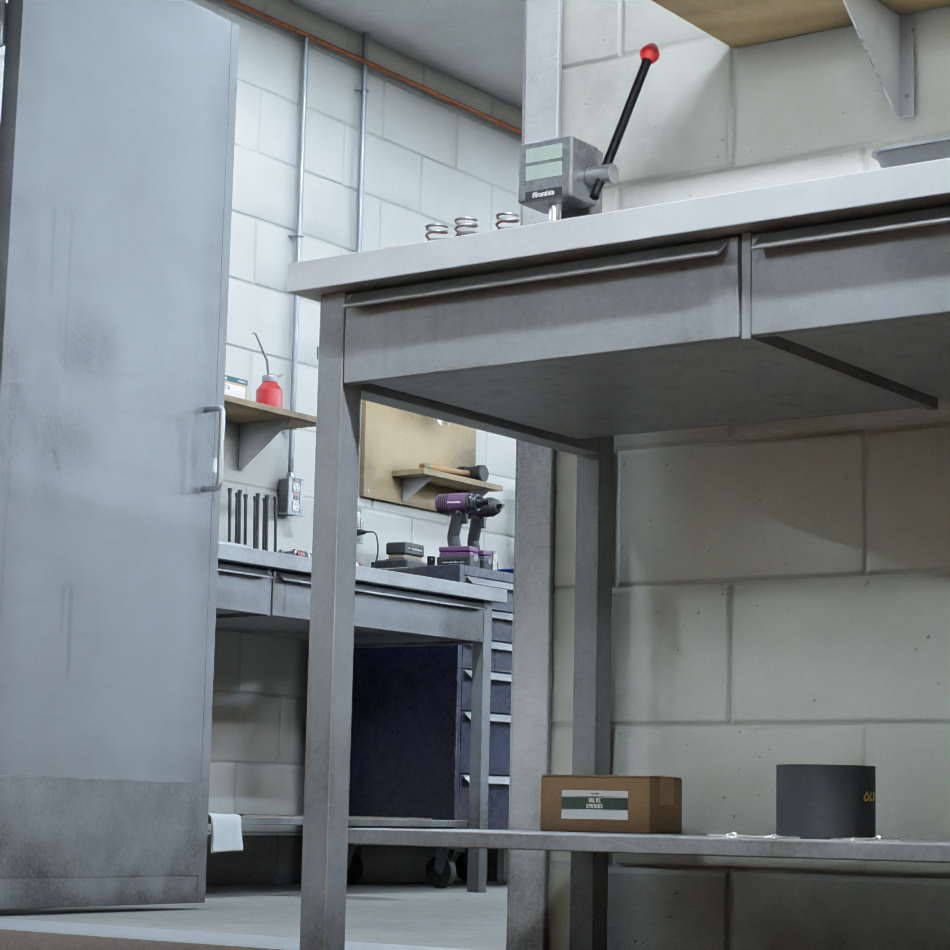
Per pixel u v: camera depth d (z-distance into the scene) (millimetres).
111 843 4653
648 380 2750
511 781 3363
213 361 5048
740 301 2474
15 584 4458
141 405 4824
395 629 6077
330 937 2690
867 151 3162
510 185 7900
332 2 6966
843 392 2799
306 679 6806
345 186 7137
